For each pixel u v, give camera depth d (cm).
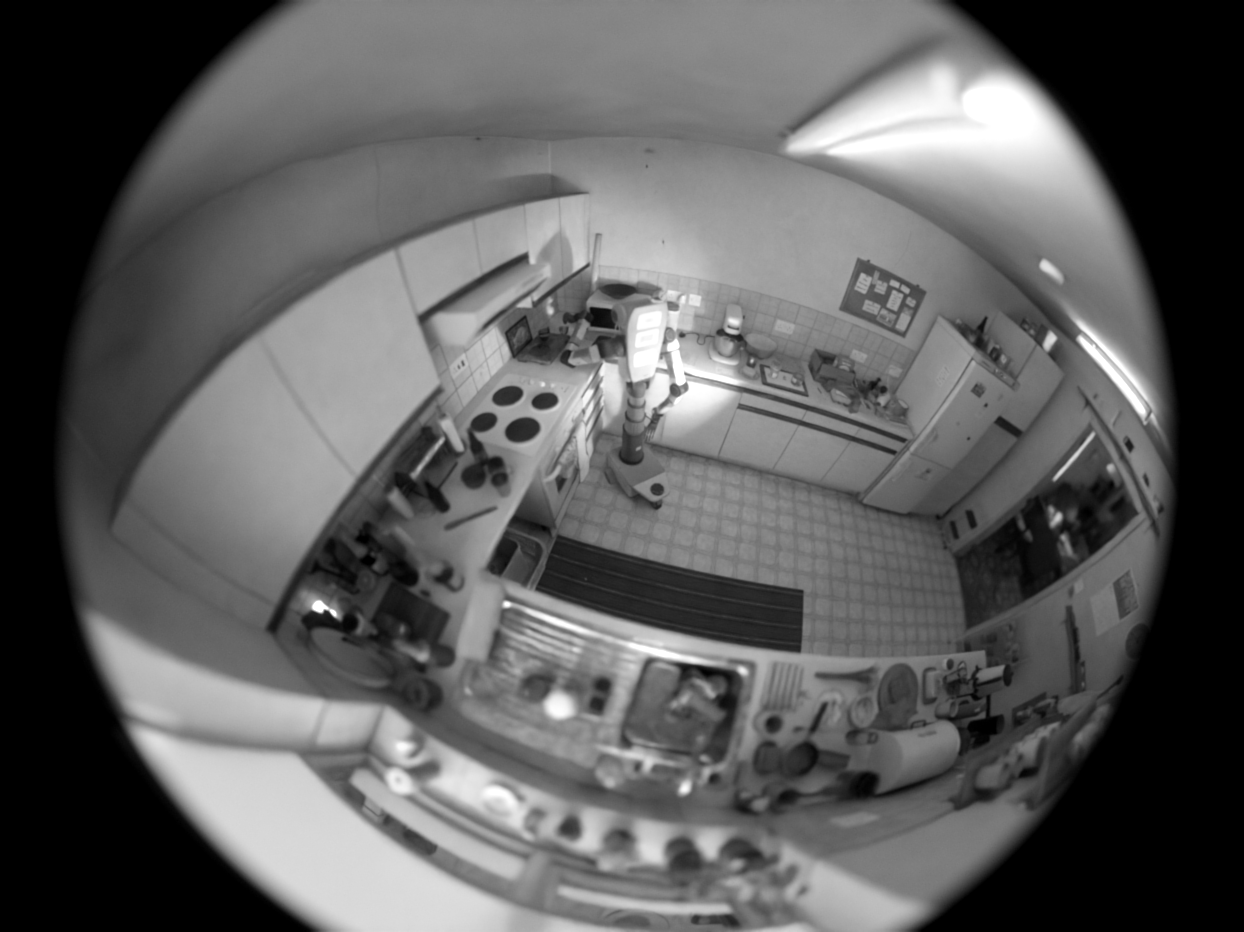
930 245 111.5
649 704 93.2
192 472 24.7
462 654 83.3
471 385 173.3
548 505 182.4
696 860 27.5
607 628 99.2
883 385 204.6
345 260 71.6
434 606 98.1
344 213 61.4
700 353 215.7
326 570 85.1
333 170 47.1
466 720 73.0
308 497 60.8
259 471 44.2
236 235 28.0
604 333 230.2
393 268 70.4
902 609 167.6
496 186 128.3
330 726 36.3
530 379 184.5
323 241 59.3
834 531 220.3
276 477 49.6
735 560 208.0
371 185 64.9
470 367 167.5
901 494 202.4
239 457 37.9
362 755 41.5
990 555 179.9
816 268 166.4
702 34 17.9
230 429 34.6
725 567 204.7
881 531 217.1
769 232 161.4
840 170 95.3
